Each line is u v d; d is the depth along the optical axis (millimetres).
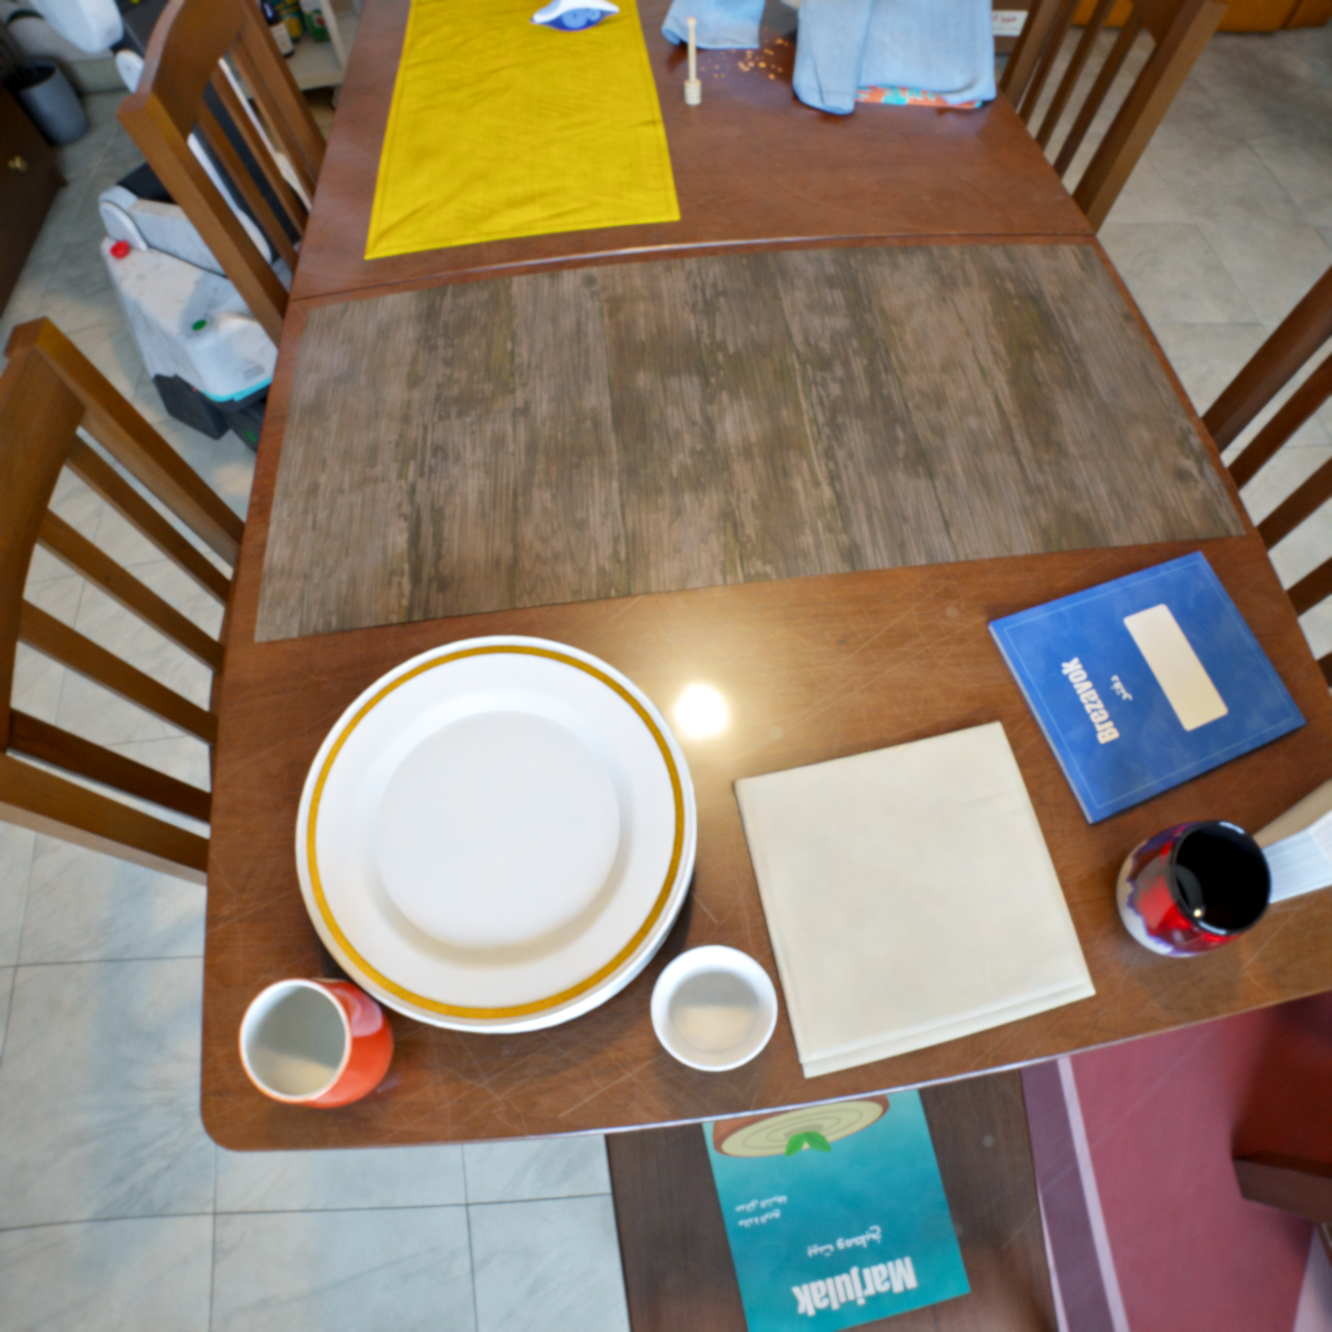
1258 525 847
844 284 812
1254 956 532
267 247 1347
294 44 2279
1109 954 538
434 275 830
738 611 653
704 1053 477
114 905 1286
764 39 1050
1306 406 765
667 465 712
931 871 562
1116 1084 1159
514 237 852
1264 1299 1023
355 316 803
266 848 573
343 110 989
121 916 1279
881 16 956
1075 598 649
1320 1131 1114
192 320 1355
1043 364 767
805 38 956
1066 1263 1053
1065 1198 1092
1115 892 556
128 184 1415
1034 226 864
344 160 934
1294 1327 1009
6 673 535
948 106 975
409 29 1084
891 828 575
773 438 724
